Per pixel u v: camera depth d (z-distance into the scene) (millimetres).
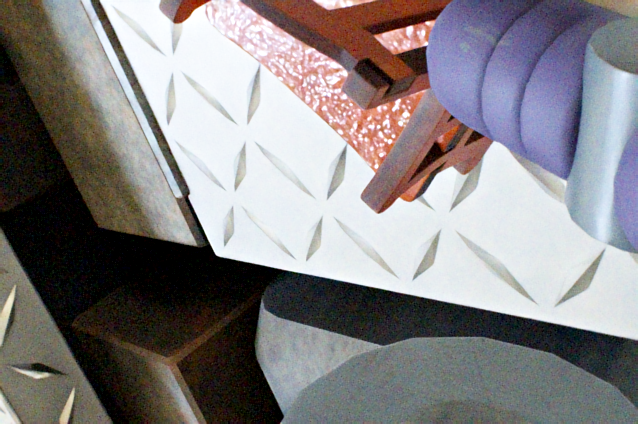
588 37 97
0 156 492
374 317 397
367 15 164
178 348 476
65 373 506
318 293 432
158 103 385
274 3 151
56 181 513
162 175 416
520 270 274
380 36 207
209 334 481
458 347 53
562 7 103
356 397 50
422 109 189
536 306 278
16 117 495
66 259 563
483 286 291
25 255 547
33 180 505
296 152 328
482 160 260
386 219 310
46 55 437
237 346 491
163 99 380
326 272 359
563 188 243
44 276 555
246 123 342
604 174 94
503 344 53
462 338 54
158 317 520
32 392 495
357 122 223
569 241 252
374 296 405
